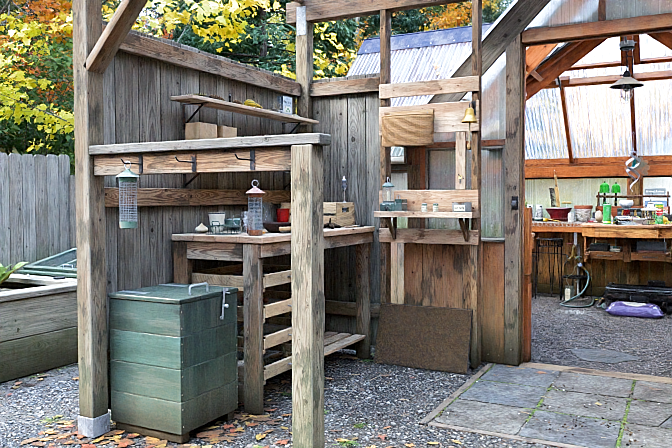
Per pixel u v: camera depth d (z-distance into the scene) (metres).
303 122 4.313
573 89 6.343
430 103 4.252
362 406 3.293
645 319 5.620
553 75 5.400
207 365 2.906
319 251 2.362
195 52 3.497
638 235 5.503
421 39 6.356
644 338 4.866
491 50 4.058
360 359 4.254
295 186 2.338
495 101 4.088
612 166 6.710
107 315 3.032
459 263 4.198
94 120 2.839
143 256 3.231
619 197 6.581
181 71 3.457
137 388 2.868
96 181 2.853
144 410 2.853
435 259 4.273
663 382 3.680
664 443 2.764
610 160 6.728
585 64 6.085
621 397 3.411
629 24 3.711
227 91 3.809
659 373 3.881
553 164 6.978
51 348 4.009
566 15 3.877
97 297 2.867
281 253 3.258
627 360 4.179
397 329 4.131
